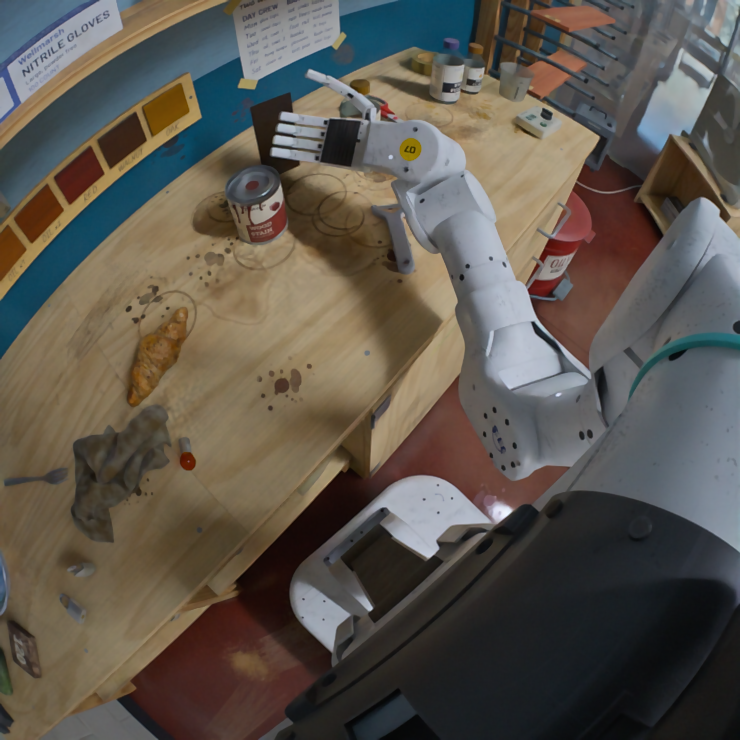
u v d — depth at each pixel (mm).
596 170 2076
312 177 739
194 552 471
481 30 1116
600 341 233
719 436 77
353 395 567
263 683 1043
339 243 672
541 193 739
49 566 430
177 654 1060
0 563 392
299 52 753
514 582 86
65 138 469
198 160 770
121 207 679
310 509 1327
